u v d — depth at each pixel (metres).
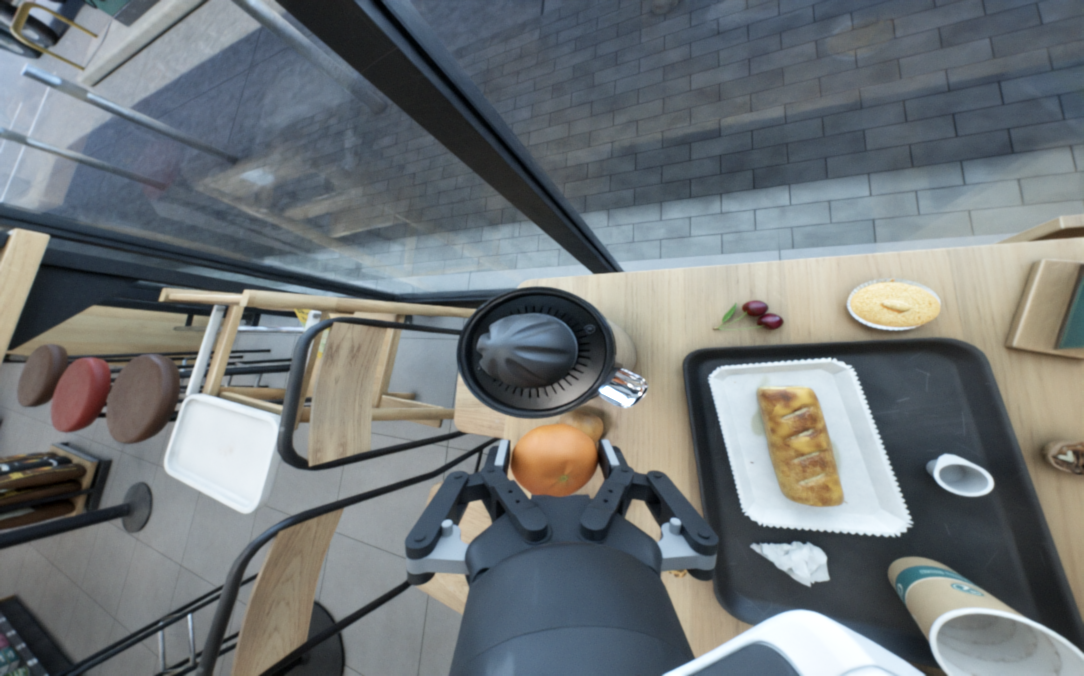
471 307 1.500
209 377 0.832
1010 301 0.324
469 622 0.103
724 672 0.059
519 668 0.081
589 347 0.294
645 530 0.406
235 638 1.658
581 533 0.148
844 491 0.339
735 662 0.059
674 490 0.182
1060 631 0.268
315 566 0.669
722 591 0.354
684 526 0.154
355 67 0.265
